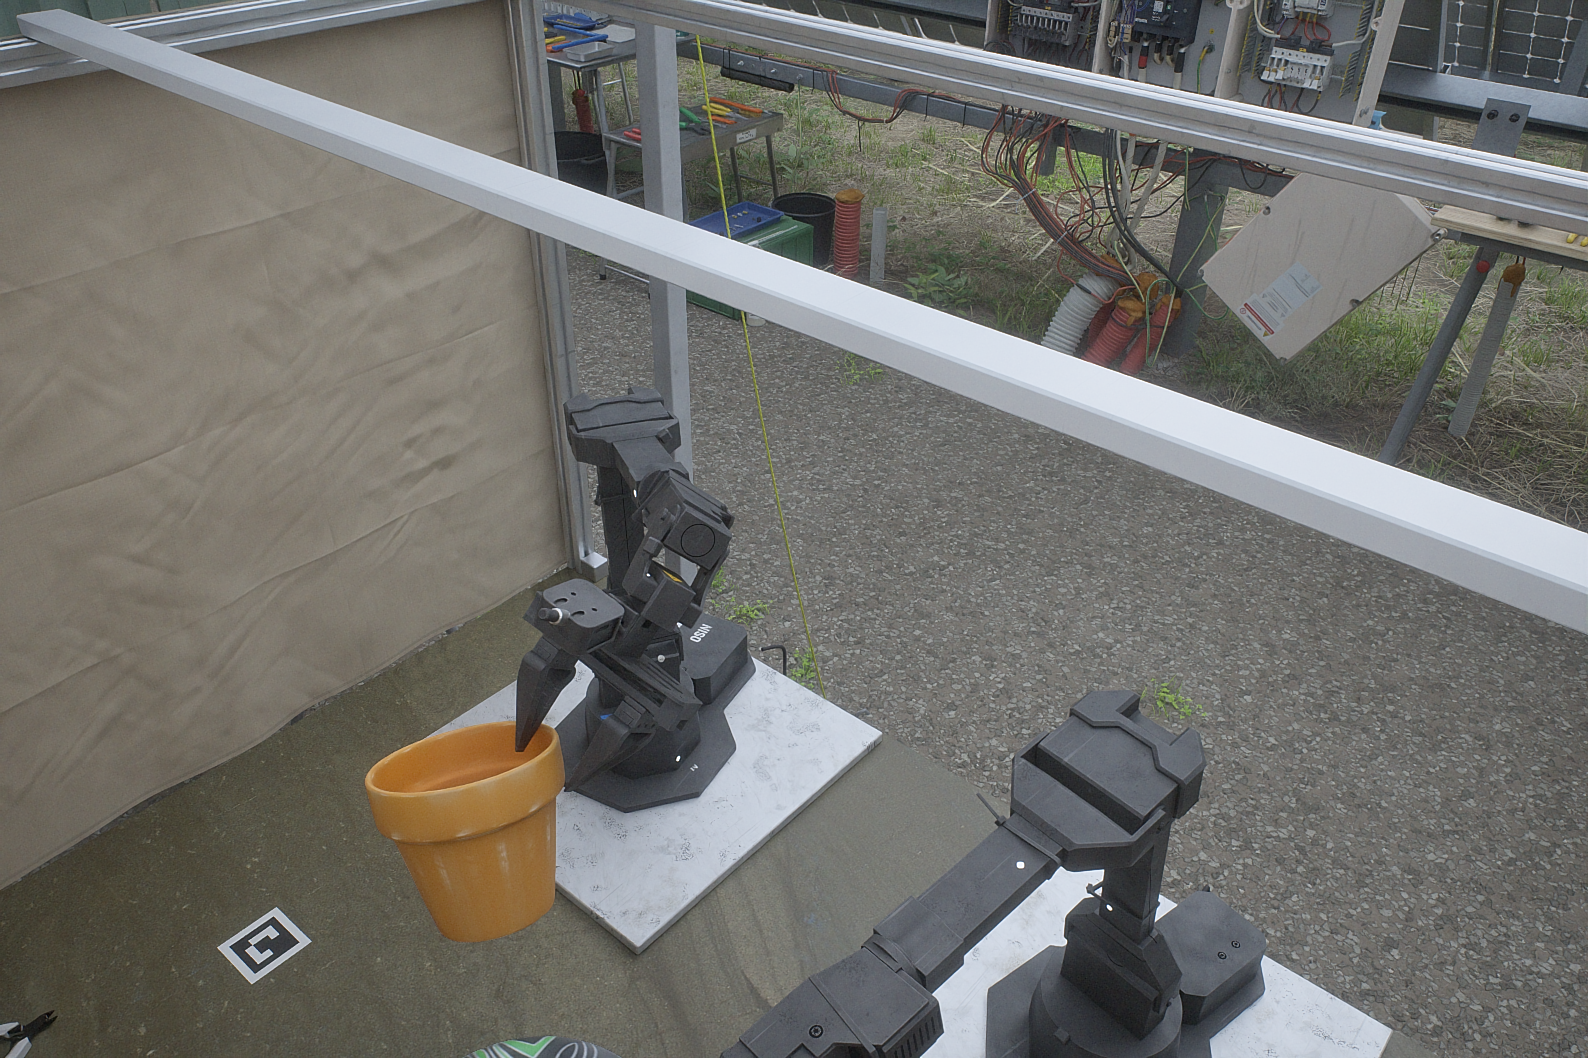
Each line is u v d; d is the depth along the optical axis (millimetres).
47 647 1222
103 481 1194
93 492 1192
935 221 4773
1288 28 3122
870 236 4676
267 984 1187
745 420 3540
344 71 1226
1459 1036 1939
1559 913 2140
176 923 1243
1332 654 2712
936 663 2666
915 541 3048
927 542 3045
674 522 900
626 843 1320
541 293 1512
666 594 890
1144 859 930
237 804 1376
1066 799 810
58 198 1068
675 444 1167
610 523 1282
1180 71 3255
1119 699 866
